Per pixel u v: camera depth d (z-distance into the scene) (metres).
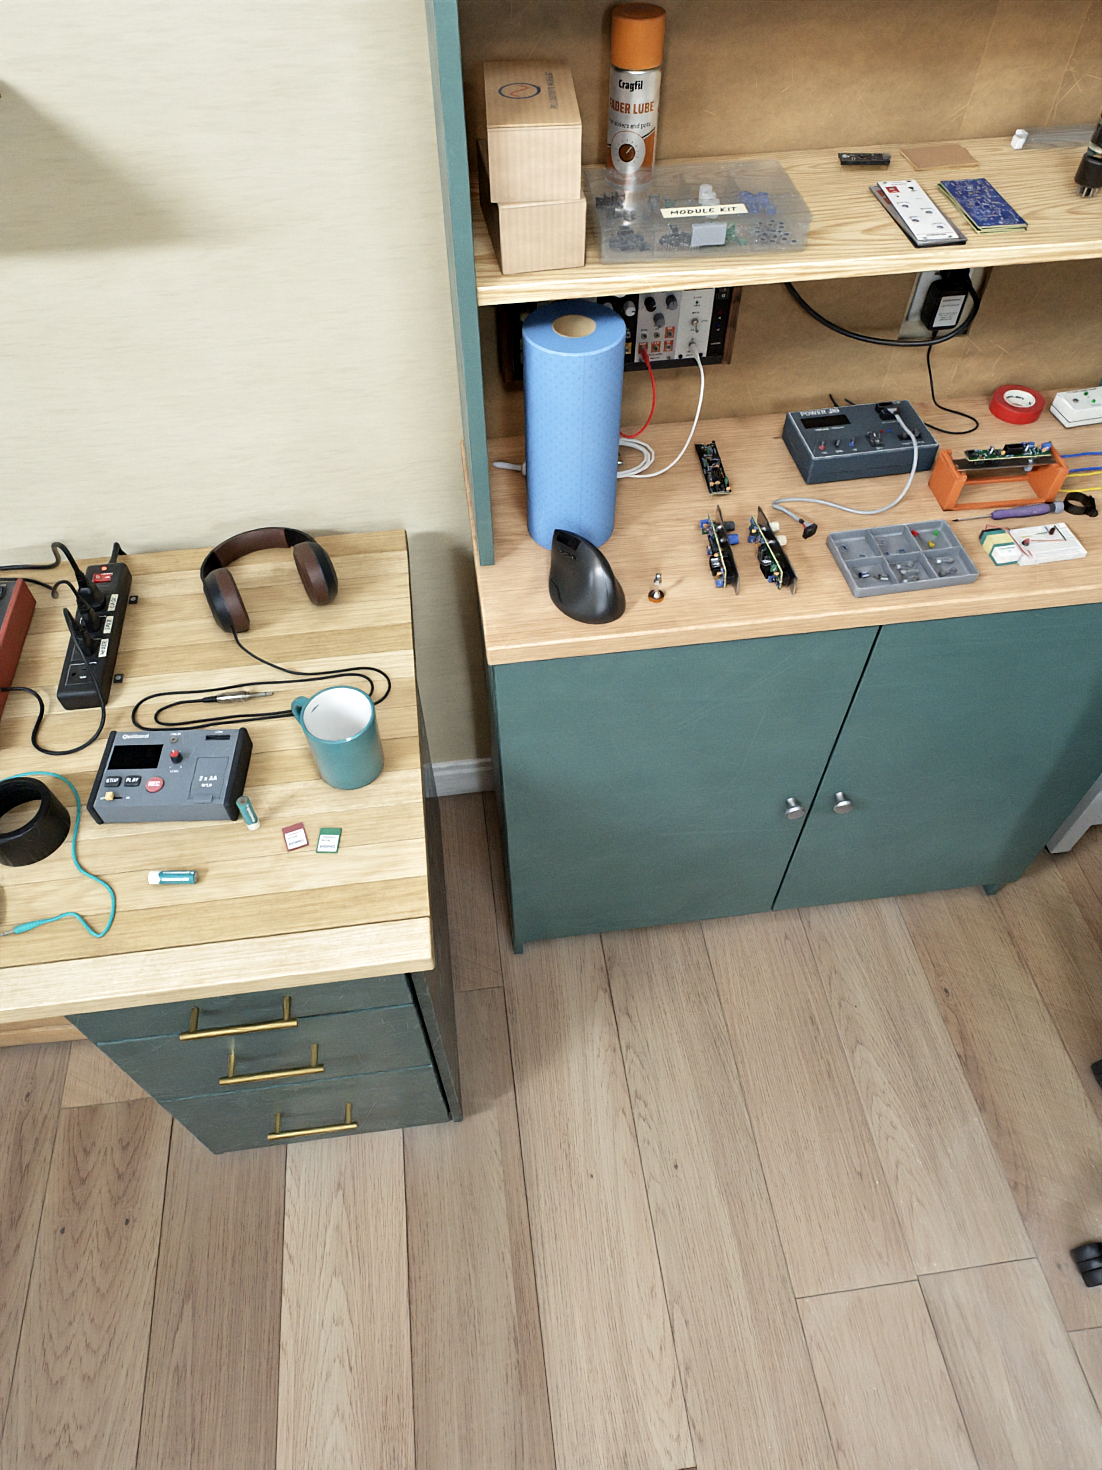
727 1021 1.679
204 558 1.340
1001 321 1.262
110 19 0.908
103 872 1.033
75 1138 1.571
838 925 1.789
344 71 0.965
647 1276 1.440
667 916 1.671
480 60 0.955
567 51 0.958
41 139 0.978
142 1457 1.313
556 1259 1.455
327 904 1.006
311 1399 1.351
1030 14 0.985
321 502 1.377
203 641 1.242
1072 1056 1.634
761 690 1.196
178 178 1.023
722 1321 1.402
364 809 1.079
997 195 0.972
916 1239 1.465
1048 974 1.725
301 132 1.003
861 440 1.222
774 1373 1.363
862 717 1.271
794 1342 1.385
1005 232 0.935
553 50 0.956
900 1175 1.522
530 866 1.471
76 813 1.080
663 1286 1.432
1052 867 1.859
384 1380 1.363
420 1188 1.518
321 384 1.232
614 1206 1.499
